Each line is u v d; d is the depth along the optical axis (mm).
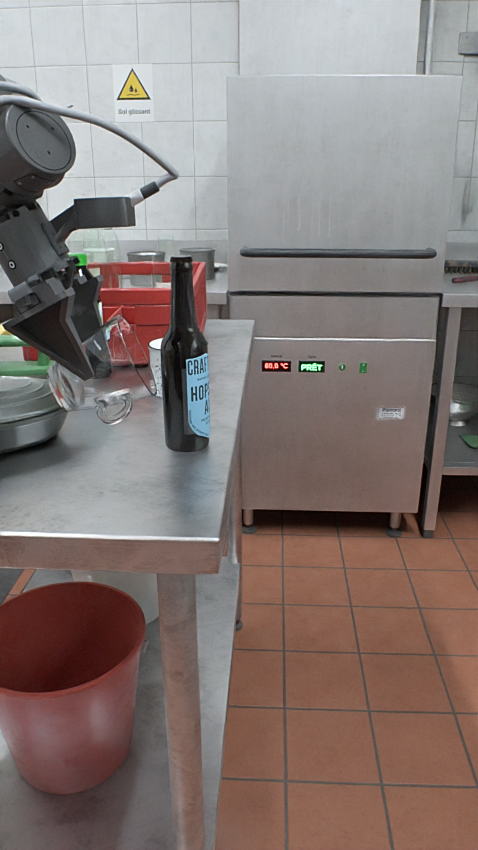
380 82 1673
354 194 1778
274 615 1807
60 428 784
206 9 2234
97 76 2331
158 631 1411
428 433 2379
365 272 1853
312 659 1636
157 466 715
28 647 1139
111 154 2427
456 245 2460
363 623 1772
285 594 1901
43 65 2326
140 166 2437
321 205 1793
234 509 1607
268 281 1878
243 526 2263
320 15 2170
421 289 1862
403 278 1853
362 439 2041
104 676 931
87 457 739
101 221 527
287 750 1367
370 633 1731
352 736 1401
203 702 1214
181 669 661
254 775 1307
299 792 1269
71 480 681
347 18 2168
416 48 2190
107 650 1172
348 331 1918
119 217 527
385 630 1743
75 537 575
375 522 2307
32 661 1148
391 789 1273
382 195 1775
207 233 2515
